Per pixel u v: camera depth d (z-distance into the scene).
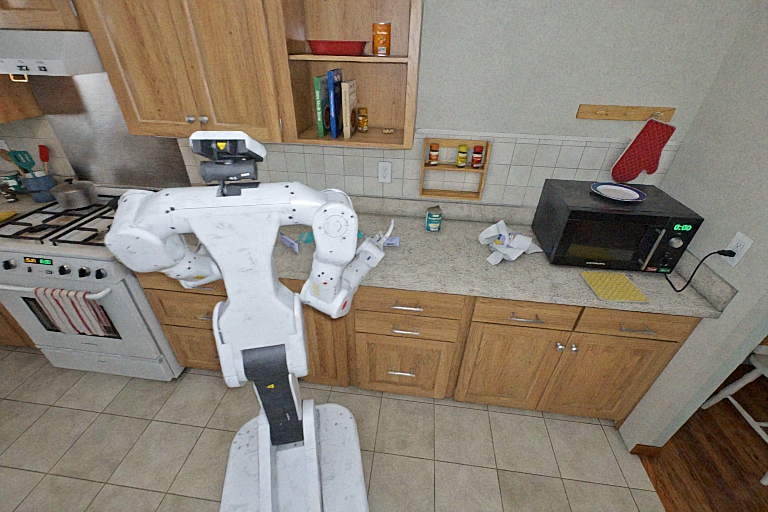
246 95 1.330
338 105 1.449
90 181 1.877
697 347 1.342
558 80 1.443
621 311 1.334
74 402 1.855
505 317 1.428
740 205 1.213
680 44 1.324
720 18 1.267
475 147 1.585
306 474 1.111
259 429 1.141
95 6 1.225
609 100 1.459
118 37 1.273
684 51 1.335
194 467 1.587
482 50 1.418
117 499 1.472
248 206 0.722
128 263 0.751
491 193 1.749
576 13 1.313
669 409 1.476
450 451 1.671
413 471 1.590
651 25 1.304
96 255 1.475
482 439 1.724
